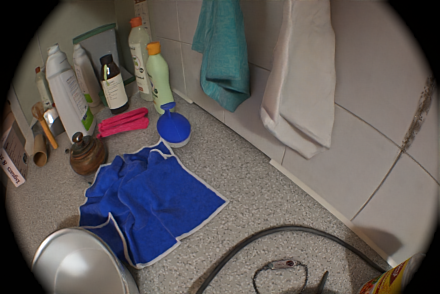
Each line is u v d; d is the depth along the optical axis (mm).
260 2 202
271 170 338
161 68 383
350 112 191
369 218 218
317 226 261
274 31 215
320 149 250
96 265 215
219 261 235
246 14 231
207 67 230
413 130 130
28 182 315
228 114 393
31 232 228
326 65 157
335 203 267
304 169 295
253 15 224
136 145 391
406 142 140
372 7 103
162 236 257
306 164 286
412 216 152
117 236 240
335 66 178
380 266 194
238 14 209
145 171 292
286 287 203
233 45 193
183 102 498
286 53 126
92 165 313
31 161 367
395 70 121
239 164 349
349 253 223
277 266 221
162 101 434
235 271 224
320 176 272
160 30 448
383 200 190
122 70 868
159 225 269
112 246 223
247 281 214
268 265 225
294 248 241
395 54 112
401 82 121
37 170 344
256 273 219
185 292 204
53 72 264
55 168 349
